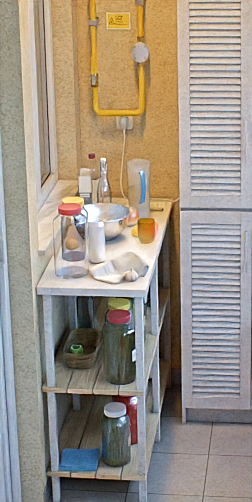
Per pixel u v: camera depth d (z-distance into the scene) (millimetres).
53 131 5324
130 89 5401
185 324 5244
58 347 5029
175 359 5757
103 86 5416
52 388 4663
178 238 5576
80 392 4650
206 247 5139
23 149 4329
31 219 4450
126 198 5517
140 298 4507
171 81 5363
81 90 5436
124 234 5064
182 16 4850
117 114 5368
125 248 4900
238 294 5173
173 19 5279
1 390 4516
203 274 5172
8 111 4295
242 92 4906
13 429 4606
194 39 4878
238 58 4877
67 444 4982
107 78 5402
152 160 5484
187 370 5307
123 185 5540
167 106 5399
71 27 5235
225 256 5133
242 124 4946
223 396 5322
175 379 5780
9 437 4619
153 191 5527
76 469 4776
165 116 5414
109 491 4887
